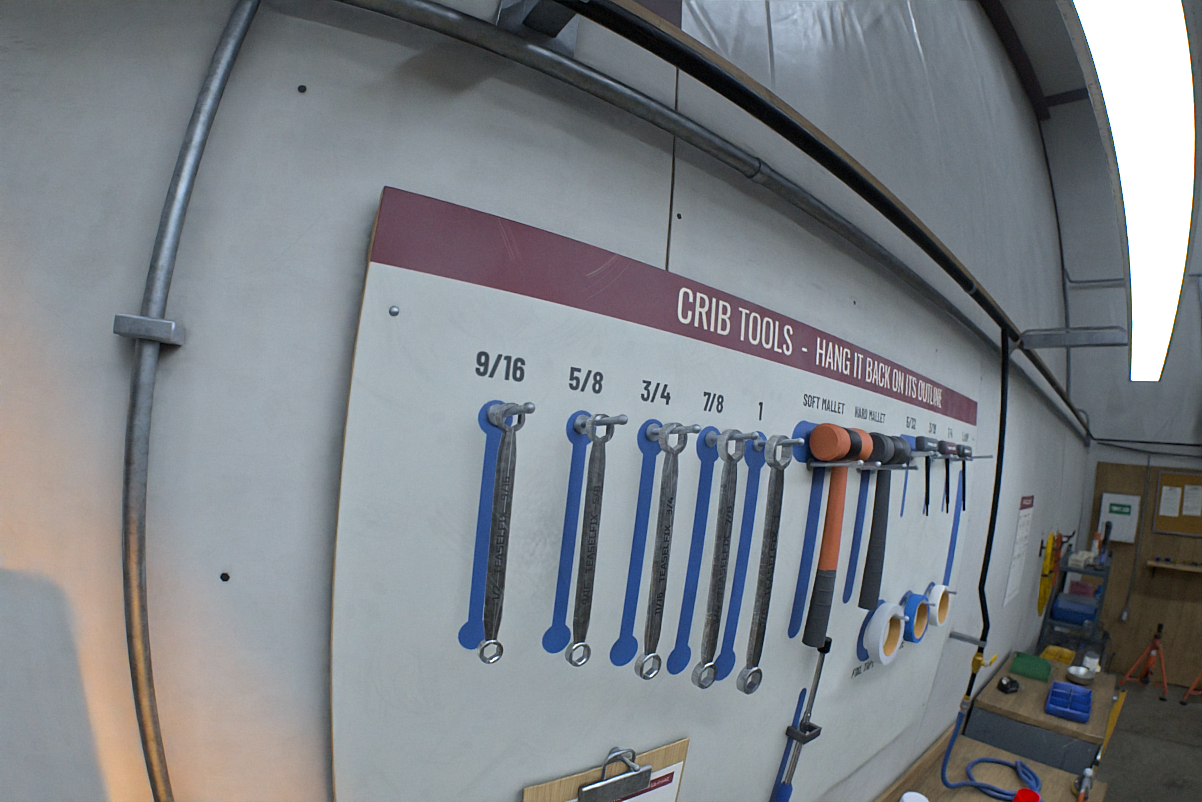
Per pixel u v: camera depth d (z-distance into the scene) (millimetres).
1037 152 3566
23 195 240
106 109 266
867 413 719
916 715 995
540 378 432
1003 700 1339
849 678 753
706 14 951
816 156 583
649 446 494
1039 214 3166
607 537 472
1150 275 479
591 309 455
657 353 495
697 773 562
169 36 281
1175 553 2541
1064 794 839
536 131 449
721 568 495
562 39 453
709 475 538
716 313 537
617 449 474
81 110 255
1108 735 1220
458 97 409
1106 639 2825
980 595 1071
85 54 247
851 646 743
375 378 363
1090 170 3464
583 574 414
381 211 359
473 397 402
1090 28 190
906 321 845
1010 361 1225
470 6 408
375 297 361
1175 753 1368
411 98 388
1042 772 987
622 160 500
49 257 257
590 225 482
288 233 348
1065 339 1088
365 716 360
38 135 239
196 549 321
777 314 592
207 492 325
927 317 905
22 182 238
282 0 323
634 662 496
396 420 372
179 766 301
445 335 389
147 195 292
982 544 1224
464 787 403
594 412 460
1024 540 1630
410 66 385
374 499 365
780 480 543
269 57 326
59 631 261
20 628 243
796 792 707
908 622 803
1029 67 3308
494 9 421
